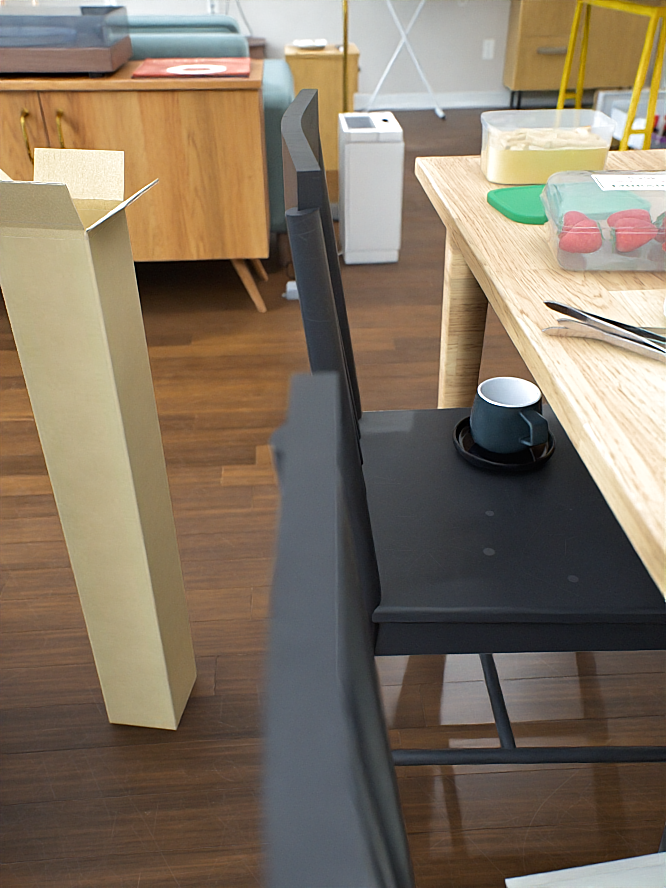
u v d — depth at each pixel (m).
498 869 1.031
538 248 0.813
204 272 2.904
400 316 2.547
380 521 0.909
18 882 1.026
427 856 1.046
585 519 0.909
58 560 1.551
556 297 0.701
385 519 0.912
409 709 1.242
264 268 2.935
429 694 1.266
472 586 0.816
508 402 1.040
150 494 1.026
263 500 1.710
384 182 2.810
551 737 1.198
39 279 0.833
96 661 1.153
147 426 0.999
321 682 0.177
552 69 5.317
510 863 1.038
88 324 0.854
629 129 3.652
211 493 1.734
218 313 2.581
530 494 0.951
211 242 2.394
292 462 0.252
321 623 0.192
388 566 0.843
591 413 0.529
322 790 0.155
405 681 1.288
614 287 0.720
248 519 1.654
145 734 1.209
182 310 2.604
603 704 1.248
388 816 0.442
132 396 0.944
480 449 1.019
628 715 1.231
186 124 2.213
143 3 5.241
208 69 2.232
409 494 0.953
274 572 0.208
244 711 1.242
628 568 0.838
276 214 2.789
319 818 0.150
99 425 0.924
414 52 5.490
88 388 0.899
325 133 4.075
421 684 1.283
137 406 0.962
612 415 0.527
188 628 1.234
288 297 2.673
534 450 1.016
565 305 0.622
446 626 0.814
